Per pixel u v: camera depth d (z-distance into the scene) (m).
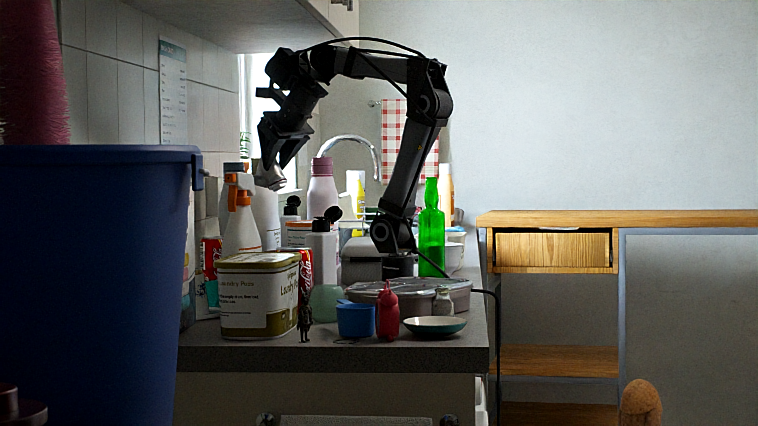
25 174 0.773
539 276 4.343
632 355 4.331
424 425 1.515
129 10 1.907
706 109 4.258
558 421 3.849
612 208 4.306
